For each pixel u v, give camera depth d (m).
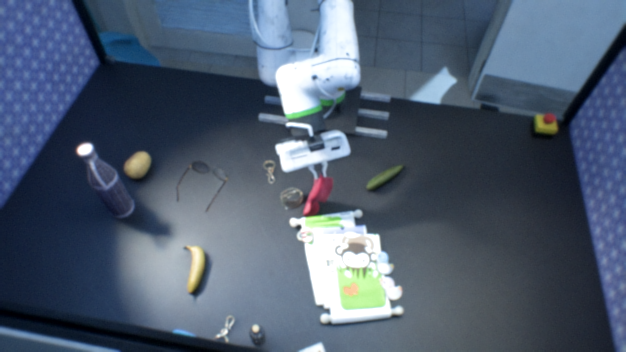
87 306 1.290
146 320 1.268
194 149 1.630
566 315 1.290
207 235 1.427
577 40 2.452
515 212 1.489
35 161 1.591
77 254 1.384
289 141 1.283
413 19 3.494
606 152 1.431
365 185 1.546
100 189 1.317
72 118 1.712
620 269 1.271
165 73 1.864
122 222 1.451
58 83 1.663
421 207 1.497
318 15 2.724
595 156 1.493
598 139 1.491
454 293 1.324
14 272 1.347
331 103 1.634
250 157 1.612
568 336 1.255
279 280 1.342
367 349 1.229
